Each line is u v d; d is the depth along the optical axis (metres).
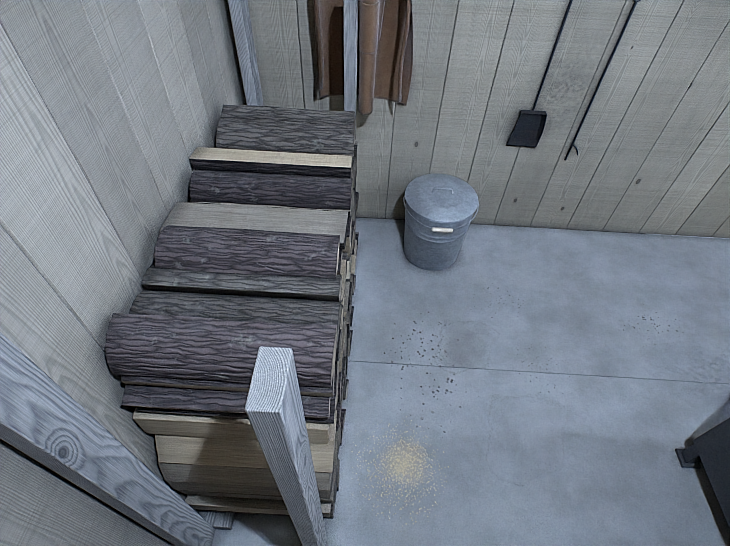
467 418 1.670
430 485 1.514
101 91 0.816
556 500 1.497
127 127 0.907
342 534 1.412
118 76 0.866
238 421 0.968
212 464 1.076
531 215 2.294
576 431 1.651
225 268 0.987
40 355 0.701
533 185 2.149
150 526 1.004
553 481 1.535
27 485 0.690
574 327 1.951
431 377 1.774
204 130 1.310
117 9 0.850
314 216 1.119
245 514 1.439
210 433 1.017
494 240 2.281
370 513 1.453
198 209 1.122
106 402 0.889
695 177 2.069
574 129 1.914
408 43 1.630
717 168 2.027
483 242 2.269
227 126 1.314
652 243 2.304
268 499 1.306
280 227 1.085
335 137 1.305
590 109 1.842
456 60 1.718
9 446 0.650
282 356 0.523
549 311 2.002
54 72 0.696
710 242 2.323
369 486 1.506
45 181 0.690
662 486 1.536
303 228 1.085
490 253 2.221
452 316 1.967
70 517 0.799
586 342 1.903
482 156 2.039
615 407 1.717
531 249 2.248
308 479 0.789
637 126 1.889
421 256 2.076
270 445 0.560
